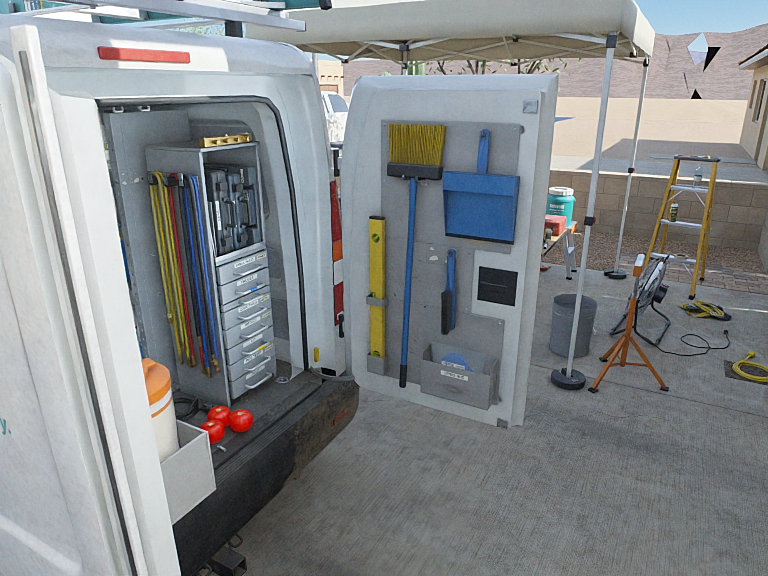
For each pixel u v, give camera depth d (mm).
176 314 2065
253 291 2085
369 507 2383
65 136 382
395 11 3173
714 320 4319
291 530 2256
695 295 4849
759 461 2662
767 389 3311
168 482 619
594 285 5097
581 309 3850
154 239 2031
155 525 516
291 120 1915
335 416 2269
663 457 2701
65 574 554
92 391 434
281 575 2043
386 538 2217
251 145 1949
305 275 2152
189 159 1781
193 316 2020
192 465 649
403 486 2511
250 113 1964
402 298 1976
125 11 2271
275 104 1829
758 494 2441
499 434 2891
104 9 2188
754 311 4495
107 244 424
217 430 1853
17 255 400
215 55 1475
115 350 445
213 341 1968
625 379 3438
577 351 3705
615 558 2113
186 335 2056
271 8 2109
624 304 4645
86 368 427
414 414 3072
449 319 1861
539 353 3781
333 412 2245
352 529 2262
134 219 1940
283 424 2016
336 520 2310
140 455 487
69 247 392
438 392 1931
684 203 6459
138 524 504
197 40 1437
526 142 1601
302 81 1883
